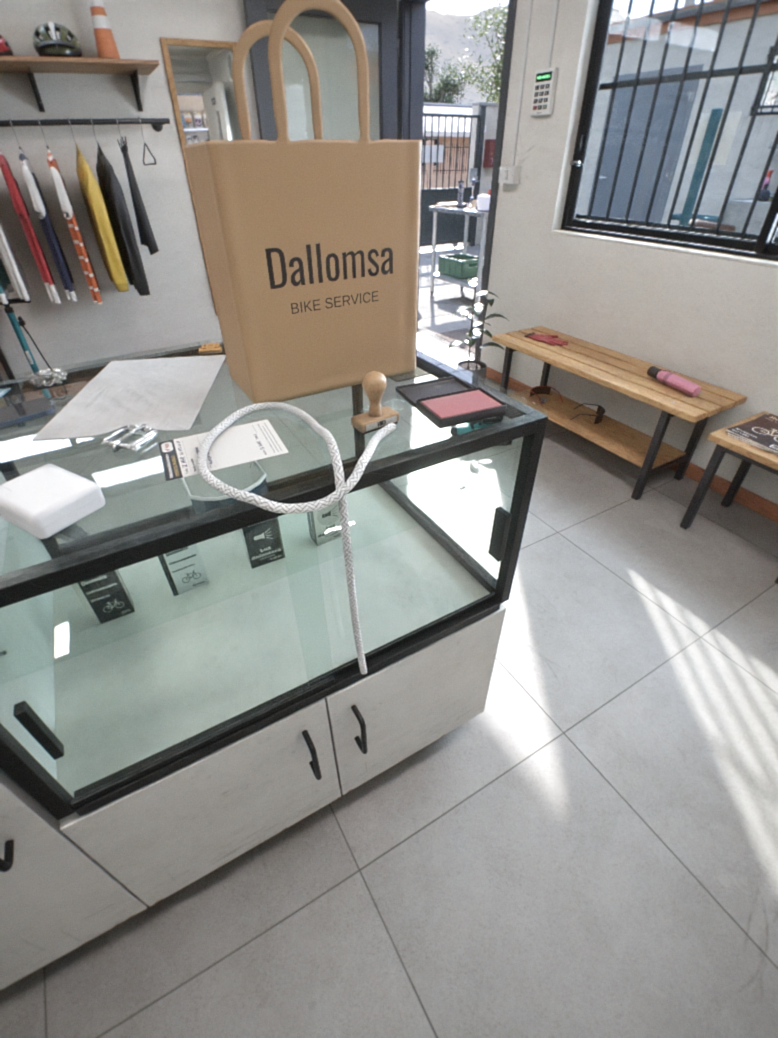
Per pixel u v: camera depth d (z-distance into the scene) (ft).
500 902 3.126
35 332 9.363
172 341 10.730
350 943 2.967
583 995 2.745
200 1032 2.640
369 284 2.280
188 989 2.790
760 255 5.749
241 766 2.512
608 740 4.002
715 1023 2.623
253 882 3.235
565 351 7.537
